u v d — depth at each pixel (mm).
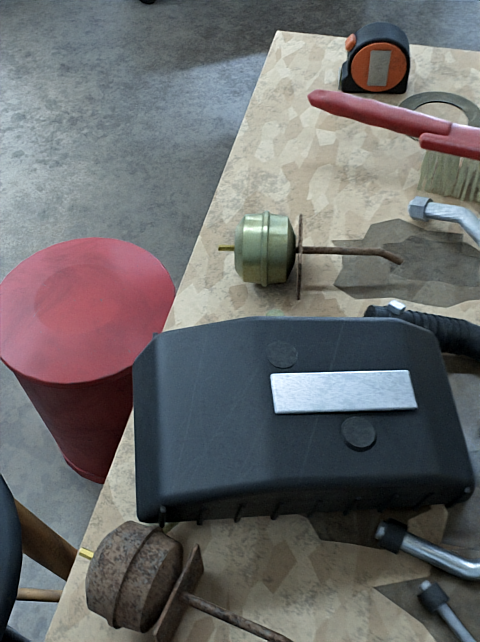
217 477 462
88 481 1460
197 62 2353
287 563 516
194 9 2553
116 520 539
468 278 673
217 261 695
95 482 1458
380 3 2543
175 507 466
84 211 1941
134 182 2006
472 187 742
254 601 500
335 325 525
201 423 482
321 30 2448
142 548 459
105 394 1170
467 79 863
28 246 1867
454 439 512
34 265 1258
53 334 1152
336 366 507
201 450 473
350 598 500
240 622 456
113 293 1197
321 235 713
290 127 817
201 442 475
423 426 497
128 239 1872
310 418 482
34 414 1559
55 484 1458
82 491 1447
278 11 2530
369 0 2557
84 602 503
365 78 833
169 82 2290
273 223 632
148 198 1965
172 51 2396
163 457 477
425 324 588
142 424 514
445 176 730
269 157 786
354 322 530
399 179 759
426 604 486
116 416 1237
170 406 492
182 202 1951
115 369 1126
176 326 649
